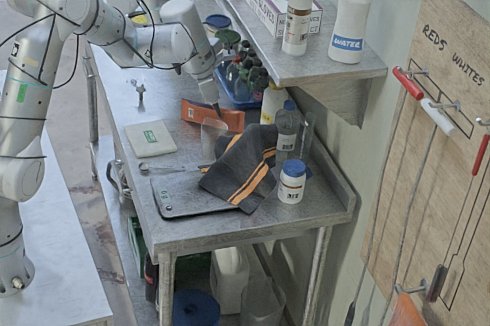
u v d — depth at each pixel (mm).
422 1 1571
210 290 2662
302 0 1692
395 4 1713
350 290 2156
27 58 1620
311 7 1720
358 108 1937
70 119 3780
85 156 3555
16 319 1829
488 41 1377
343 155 2085
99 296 1910
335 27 1740
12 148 1644
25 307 1860
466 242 1528
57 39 1640
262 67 2515
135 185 2022
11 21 4520
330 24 1926
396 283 1842
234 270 2454
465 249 1535
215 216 1952
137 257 2669
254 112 2352
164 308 2059
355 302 2007
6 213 1758
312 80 1727
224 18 2676
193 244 1898
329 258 2275
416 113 1651
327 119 2158
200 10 2872
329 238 2107
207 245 1918
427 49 1576
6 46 4285
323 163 2124
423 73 1589
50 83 1662
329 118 2144
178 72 2407
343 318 2231
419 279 1731
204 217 1945
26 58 1620
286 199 2006
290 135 2103
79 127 3734
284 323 2574
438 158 1589
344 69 1751
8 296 1883
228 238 1926
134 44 1978
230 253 2499
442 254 1622
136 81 2432
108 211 2941
